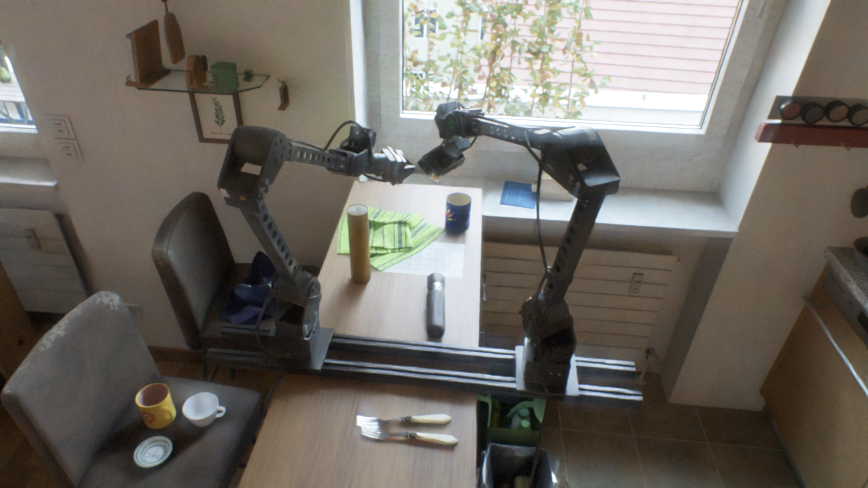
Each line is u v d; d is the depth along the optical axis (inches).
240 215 91.66
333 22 73.33
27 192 101.87
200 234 83.45
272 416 51.33
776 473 95.61
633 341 103.62
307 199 88.77
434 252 71.02
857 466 77.48
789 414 93.26
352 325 60.62
